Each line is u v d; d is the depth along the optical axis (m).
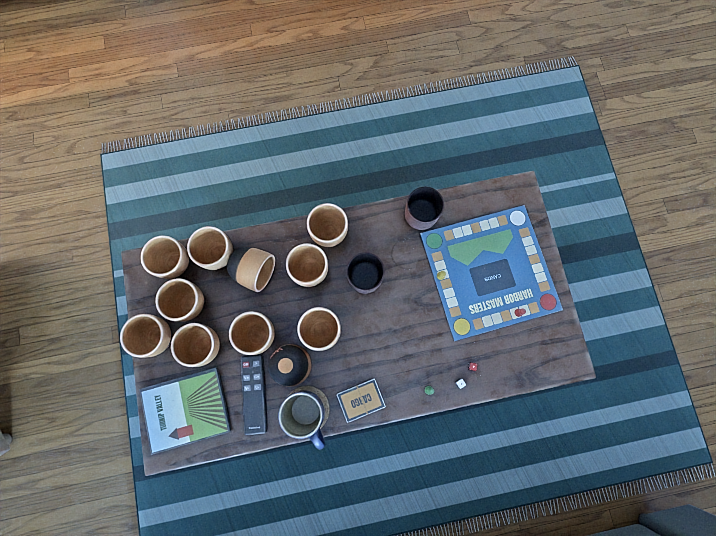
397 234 1.080
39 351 1.481
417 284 1.057
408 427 1.433
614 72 1.688
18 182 1.595
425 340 1.032
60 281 1.526
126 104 1.655
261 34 1.714
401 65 1.691
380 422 0.997
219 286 1.054
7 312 1.505
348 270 1.003
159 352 0.969
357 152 1.615
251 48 1.702
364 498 1.392
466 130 1.634
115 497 1.395
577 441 1.427
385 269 1.064
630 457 1.418
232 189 1.586
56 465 1.413
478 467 1.411
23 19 1.723
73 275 1.531
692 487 1.407
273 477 1.403
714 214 1.581
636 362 1.475
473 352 1.027
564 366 1.022
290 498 1.391
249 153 1.613
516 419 1.439
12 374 1.466
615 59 1.699
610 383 1.462
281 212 1.571
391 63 1.692
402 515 1.383
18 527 1.378
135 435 1.425
